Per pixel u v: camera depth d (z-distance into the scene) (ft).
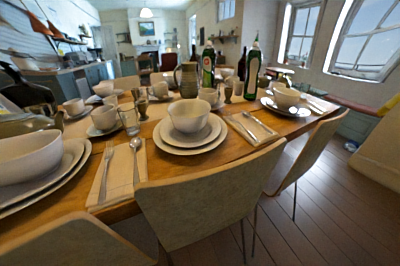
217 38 11.466
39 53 5.874
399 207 3.088
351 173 4.058
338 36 6.628
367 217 2.842
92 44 12.304
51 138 0.925
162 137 1.183
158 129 1.346
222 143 1.285
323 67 7.178
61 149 0.866
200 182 0.652
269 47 10.636
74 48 8.895
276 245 2.549
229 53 11.016
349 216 2.874
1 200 0.682
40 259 0.431
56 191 0.765
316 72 7.957
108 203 0.729
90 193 0.743
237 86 2.445
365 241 2.451
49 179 0.793
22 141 0.840
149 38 18.103
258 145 1.255
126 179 0.884
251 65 2.022
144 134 1.403
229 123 1.605
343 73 6.815
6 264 0.373
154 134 1.252
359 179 3.824
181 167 1.023
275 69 8.017
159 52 19.524
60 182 0.758
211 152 1.175
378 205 3.095
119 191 0.788
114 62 14.789
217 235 2.783
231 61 10.990
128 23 16.843
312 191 3.593
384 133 3.456
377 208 3.028
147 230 1.536
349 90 6.366
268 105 2.094
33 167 0.703
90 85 8.200
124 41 17.119
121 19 16.198
